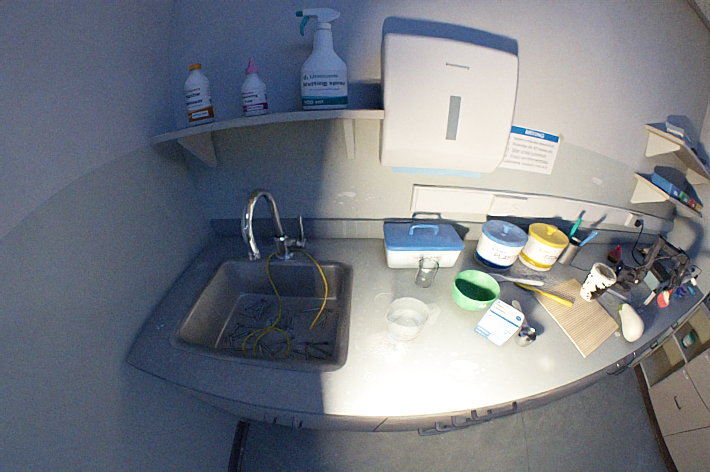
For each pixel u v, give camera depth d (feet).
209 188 2.255
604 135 1.521
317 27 1.048
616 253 1.956
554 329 1.409
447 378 1.213
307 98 1.362
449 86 1.238
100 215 1.104
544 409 2.639
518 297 1.743
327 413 1.051
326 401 1.117
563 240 1.824
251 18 1.143
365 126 1.839
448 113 1.362
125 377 1.091
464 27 1.163
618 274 1.608
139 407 1.079
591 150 1.683
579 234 2.345
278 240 2.096
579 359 1.122
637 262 1.944
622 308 1.297
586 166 1.817
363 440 2.708
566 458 1.417
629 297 1.447
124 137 1.188
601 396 2.305
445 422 1.888
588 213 2.096
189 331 1.547
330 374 1.272
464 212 2.245
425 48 1.078
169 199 1.880
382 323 1.610
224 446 2.032
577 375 1.015
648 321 1.127
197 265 2.137
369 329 1.568
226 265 2.161
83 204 0.930
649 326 1.071
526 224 2.359
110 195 1.181
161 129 1.585
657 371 1.642
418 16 1.151
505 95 1.218
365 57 1.444
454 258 2.028
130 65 0.886
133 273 1.450
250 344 1.912
